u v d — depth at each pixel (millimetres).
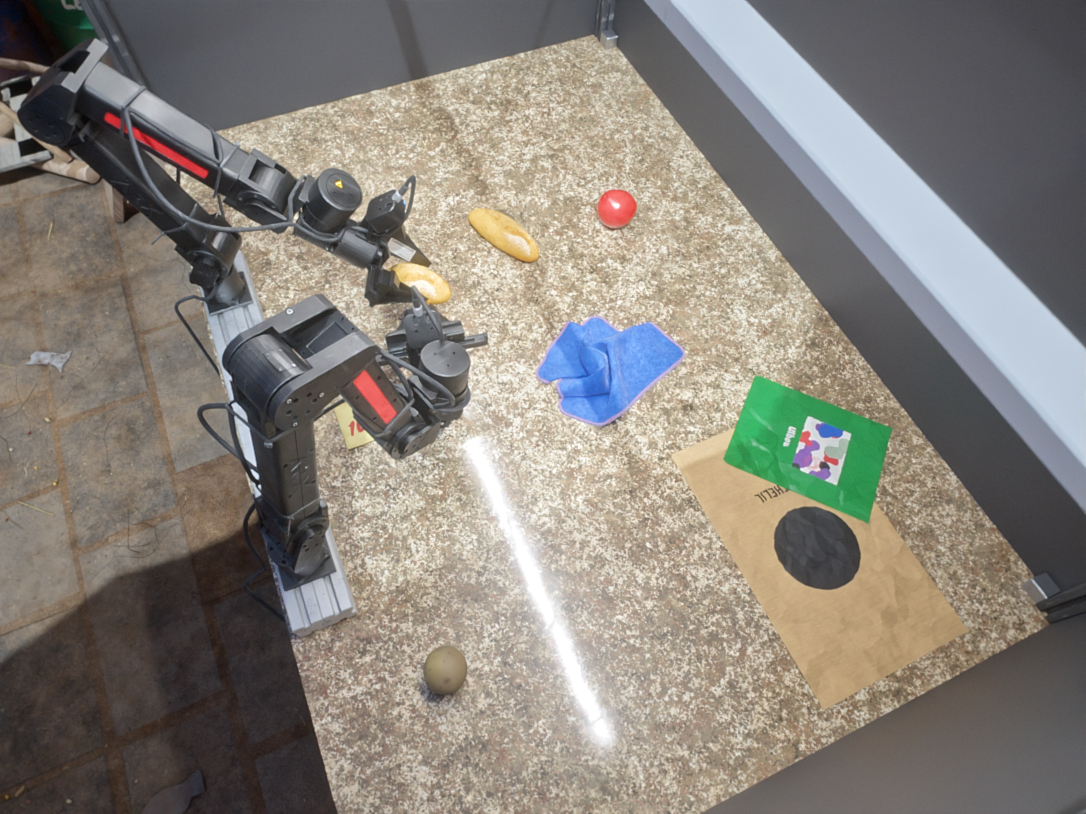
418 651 927
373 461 1059
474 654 926
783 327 1195
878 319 1104
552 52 1546
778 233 1261
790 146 316
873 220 287
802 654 932
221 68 1305
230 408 677
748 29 348
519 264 1251
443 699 899
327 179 898
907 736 672
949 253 279
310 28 1311
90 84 800
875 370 1150
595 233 1290
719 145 1334
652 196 1338
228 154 882
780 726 890
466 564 985
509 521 1017
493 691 904
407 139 1402
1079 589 894
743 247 1280
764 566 990
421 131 1414
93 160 894
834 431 1097
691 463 1065
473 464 1060
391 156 1378
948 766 487
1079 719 441
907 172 300
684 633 944
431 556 989
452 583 971
